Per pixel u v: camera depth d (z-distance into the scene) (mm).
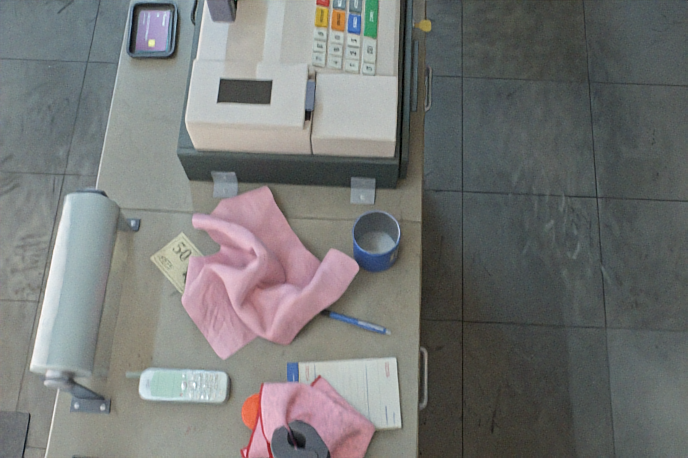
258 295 1151
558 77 2420
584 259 2202
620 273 2187
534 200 2270
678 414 2045
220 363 1168
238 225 1145
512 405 2055
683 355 2102
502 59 2445
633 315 2142
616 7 2515
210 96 1124
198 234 1244
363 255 1161
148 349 1177
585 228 2237
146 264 1226
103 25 2499
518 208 2261
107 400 1146
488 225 2242
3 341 2124
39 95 2405
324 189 1272
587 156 2320
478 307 2152
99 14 2515
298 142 1149
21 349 2115
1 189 2290
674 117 2367
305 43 1182
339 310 1197
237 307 1115
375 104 1148
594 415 2044
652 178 2293
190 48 1372
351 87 1158
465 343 2116
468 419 2042
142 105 1331
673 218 2247
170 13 1396
